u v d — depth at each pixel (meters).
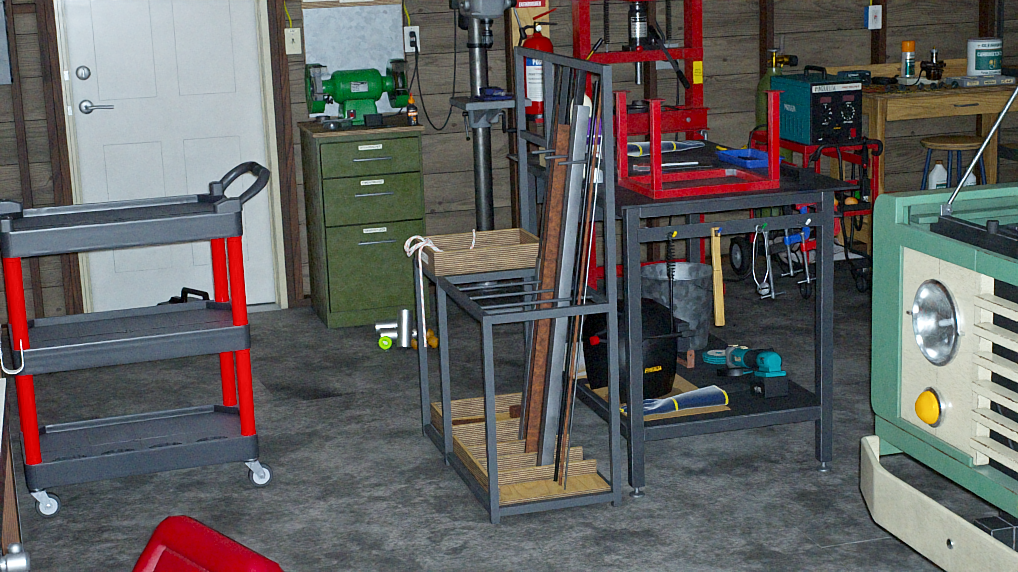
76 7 7.018
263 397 6.025
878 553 4.346
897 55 8.143
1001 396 3.072
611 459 4.739
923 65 7.660
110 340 4.783
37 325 5.086
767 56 7.851
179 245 7.350
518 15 7.445
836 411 5.597
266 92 7.213
